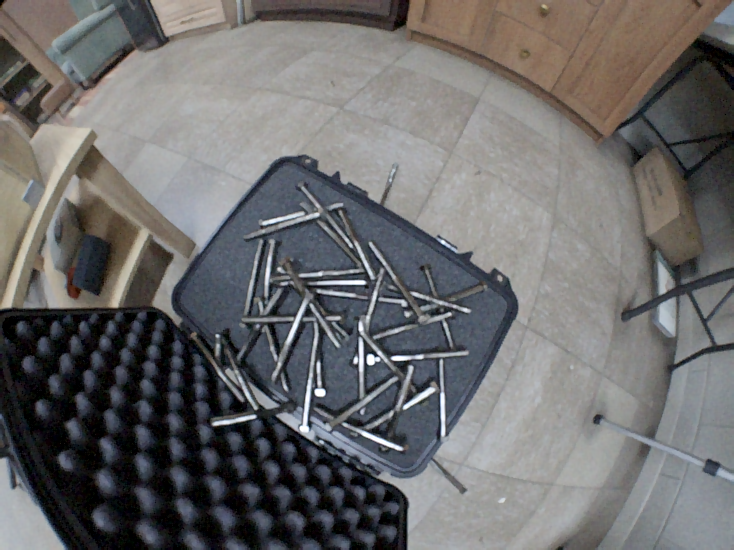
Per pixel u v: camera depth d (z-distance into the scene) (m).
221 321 0.372
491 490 0.419
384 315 0.387
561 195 0.609
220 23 0.825
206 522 0.122
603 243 0.583
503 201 0.586
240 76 0.690
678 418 0.343
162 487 0.126
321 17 0.806
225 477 0.197
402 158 0.599
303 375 0.360
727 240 0.279
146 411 0.174
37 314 0.100
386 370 0.368
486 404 0.472
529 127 0.673
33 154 0.143
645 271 0.577
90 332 0.179
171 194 0.558
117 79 0.846
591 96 0.539
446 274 0.406
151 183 0.567
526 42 0.519
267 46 0.755
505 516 0.395
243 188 0.564
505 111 0.683
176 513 0.105
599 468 0.412
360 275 0.399
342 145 0.603
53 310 0.131
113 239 0.380
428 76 0.703
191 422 0.234
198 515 0.117
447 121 0.644
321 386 0.346
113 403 0.148
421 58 0.738
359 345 0.344
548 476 0.421
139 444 0.140
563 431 0.453
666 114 0.433
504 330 0.381
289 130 0.612
